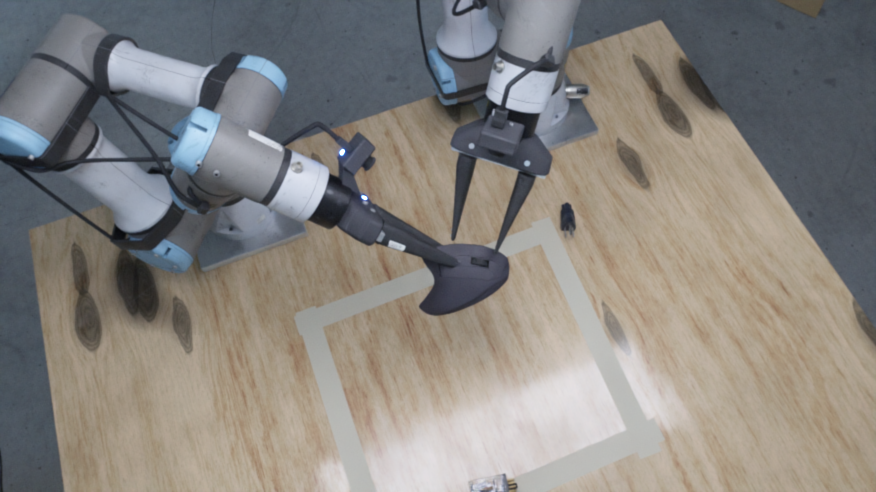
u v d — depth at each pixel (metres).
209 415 1.009
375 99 2.200
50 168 0.757
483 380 1.018
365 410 1.005
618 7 2.334
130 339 1.063
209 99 0.732
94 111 2.215
